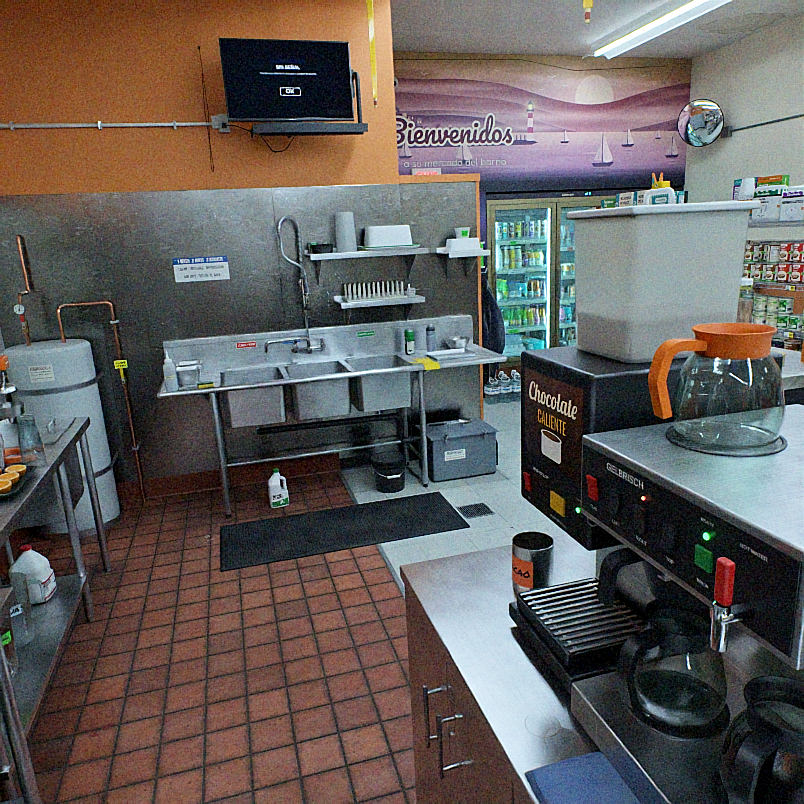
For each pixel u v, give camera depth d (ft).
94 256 13.726
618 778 3.269
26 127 12.789
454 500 14.232
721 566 2.221
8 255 13.281
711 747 3.180
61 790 7.074
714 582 2.464
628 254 16.545
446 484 15.167
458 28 17.527
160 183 13.747
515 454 16.959
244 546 12.511
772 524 2.236
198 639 9.670
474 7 15.960
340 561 11.795
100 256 13.758
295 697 8.331
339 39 14.054
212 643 9.555
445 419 16.927
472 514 13.446
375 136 14.745
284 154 14.296
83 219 13.505
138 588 11.219
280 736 7.685
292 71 13.111
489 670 4.190
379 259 15.441
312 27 13.850
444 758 4.972
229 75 12.812
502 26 17.552
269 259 14.737
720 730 3.266
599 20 17.470
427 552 11.960
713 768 3.057
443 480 15.423
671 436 3.192
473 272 16.179
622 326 3.635
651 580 3.234
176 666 9.072
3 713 5.670
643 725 3.341
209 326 14.718
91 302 13.750
